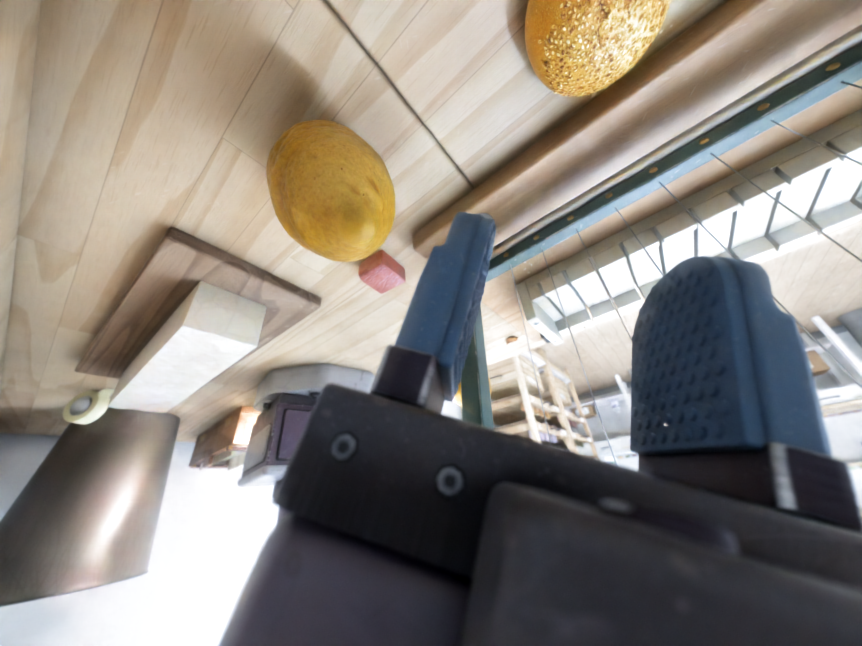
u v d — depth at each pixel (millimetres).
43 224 243
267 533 978
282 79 179
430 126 210
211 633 795
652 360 84
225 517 911
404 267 332
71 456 526
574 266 306
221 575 854
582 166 225
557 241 233
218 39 161
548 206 254
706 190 253
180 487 859
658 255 289
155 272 279
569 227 223
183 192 232
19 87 159
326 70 177
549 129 220
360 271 309
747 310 61
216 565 854
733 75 183
